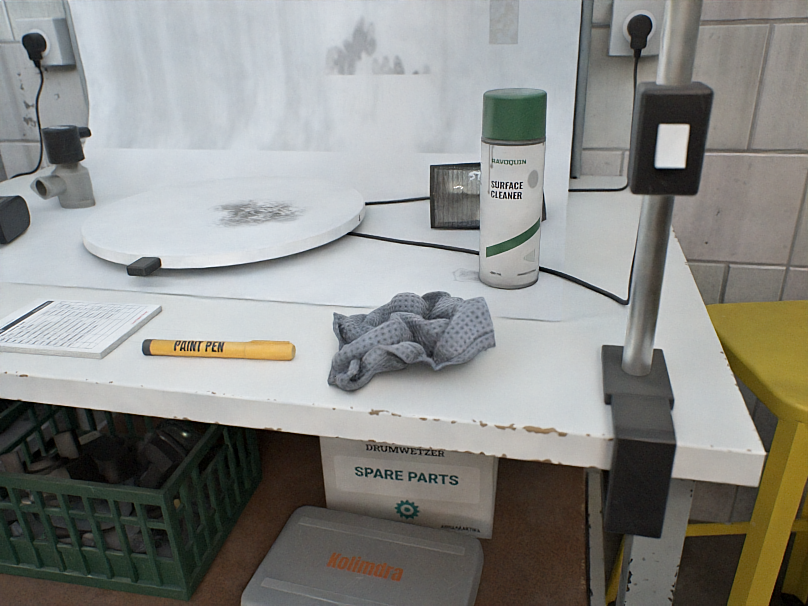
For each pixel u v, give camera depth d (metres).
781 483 0.713
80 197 1.056
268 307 0.687
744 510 1.390
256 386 0.544
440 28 1.079
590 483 1.283
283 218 0.859
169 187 1.032
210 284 0.746
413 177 1.097
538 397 0.515
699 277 1.205
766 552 0.742
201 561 1.062
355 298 0.697
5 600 1.050
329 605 0.930
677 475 0.466
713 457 0.454
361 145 1.150
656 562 0.552
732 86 1.063
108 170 1.227
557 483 1.260
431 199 0.867
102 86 1.261
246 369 0.570
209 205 0.929
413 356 0.515
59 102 1.358
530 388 0.527
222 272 0.779
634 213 0.942
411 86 1.127
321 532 1.060
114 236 0.813
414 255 0.810
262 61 1.170
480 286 0.715
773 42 1.024
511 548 1.114
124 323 0.646
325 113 1.171
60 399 0.578
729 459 0.451
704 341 0.589
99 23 1.211
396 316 0.547
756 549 0.749
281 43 1.149
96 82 1.261
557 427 0.478
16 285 0.767
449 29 1.076
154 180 1.185
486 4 1.048
